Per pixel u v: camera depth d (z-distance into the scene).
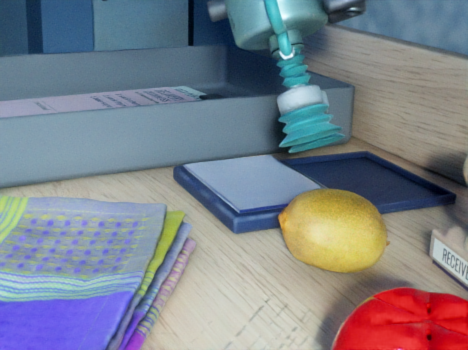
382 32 0.661
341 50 0.679
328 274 0.413
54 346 0.310
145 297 0.357
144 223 0.416
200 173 0.528
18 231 0.414
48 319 0.334
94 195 0.520
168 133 0.569
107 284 0.358
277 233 0.465
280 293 0.391
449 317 0.271
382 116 0.636
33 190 0.526
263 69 0.770
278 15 0.386
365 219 0.394
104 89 0.785
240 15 0.405
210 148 0.589
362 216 0.395
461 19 0.574
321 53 0.709
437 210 0.511
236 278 0.406
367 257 0.395
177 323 0.359
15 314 0.338
